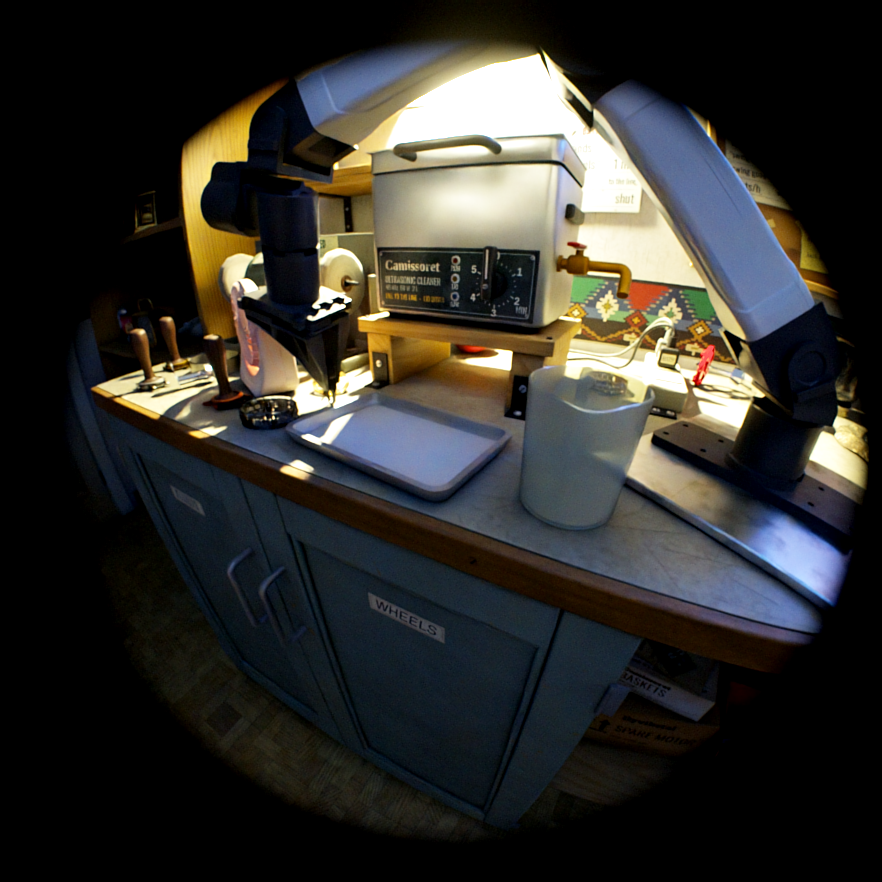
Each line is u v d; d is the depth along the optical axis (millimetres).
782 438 250
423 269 419
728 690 663
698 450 319
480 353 681
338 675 508
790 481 259
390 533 272
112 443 1382
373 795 698
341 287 537
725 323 262
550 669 270
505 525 253
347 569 360
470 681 354
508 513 265
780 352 222
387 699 483
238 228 315
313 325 352
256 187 287
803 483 272
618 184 562
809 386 218
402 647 384
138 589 1137
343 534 314
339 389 487
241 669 849
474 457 328
